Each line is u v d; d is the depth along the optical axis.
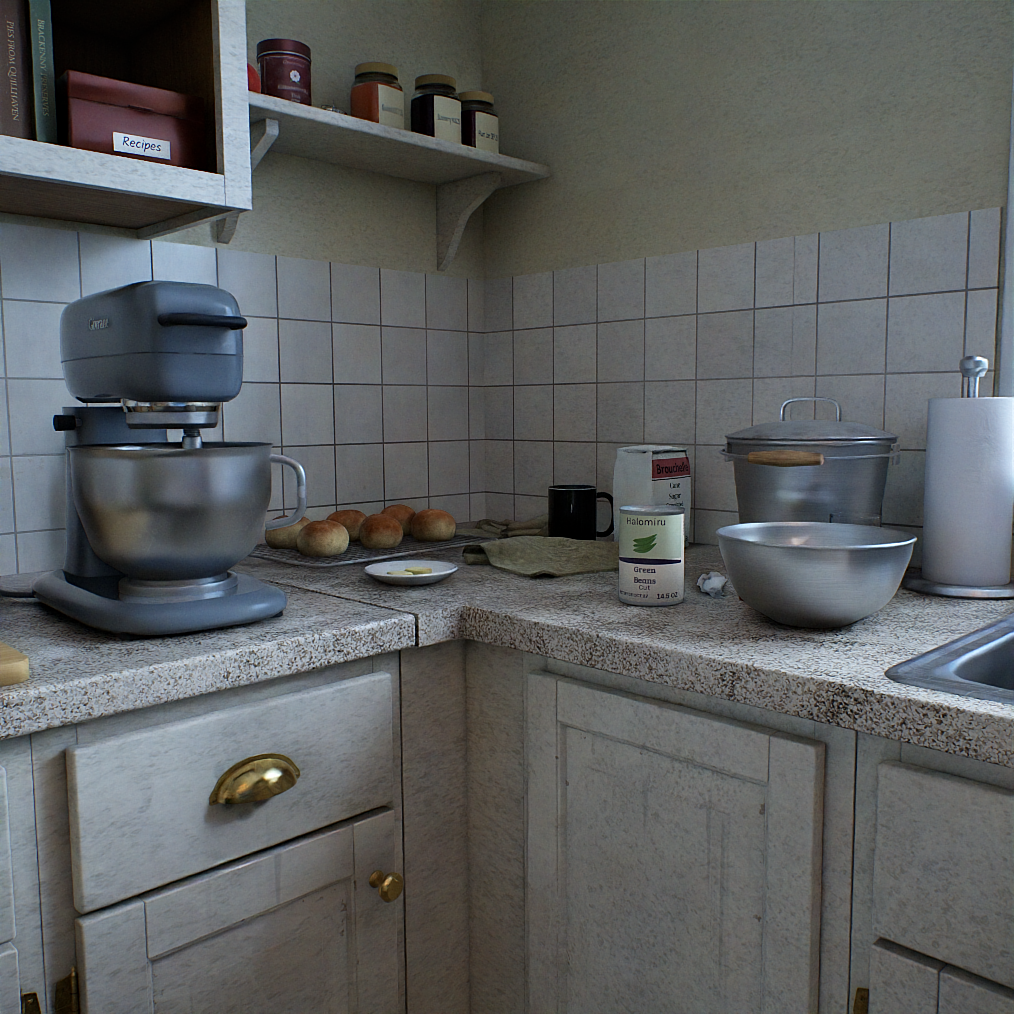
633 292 1.694
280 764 0.968
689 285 1.611
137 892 0.883
